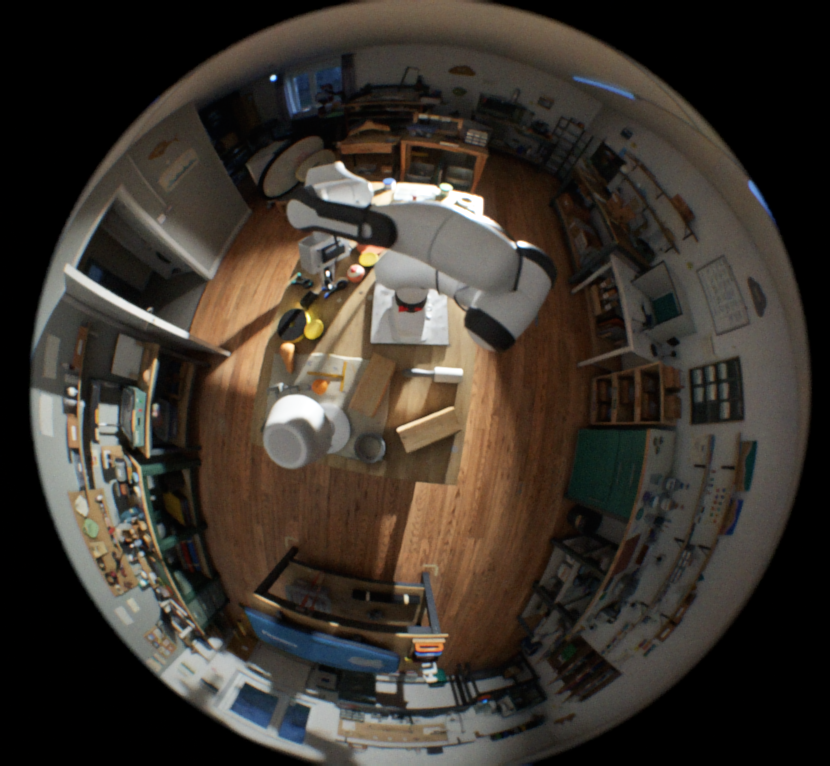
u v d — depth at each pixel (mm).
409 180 1767
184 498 1155
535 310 332
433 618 940
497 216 2054
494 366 1800
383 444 777
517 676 942
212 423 1519
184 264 1465
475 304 358
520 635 1431
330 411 802
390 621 1210
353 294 884
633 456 1029
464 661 1316
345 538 1524
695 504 524
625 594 635
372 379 757
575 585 1107
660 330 1024
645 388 1223
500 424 1745
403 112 1391
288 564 1220
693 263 594
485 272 266
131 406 606
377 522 1569
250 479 1503
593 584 1107
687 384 889
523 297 315
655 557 670
